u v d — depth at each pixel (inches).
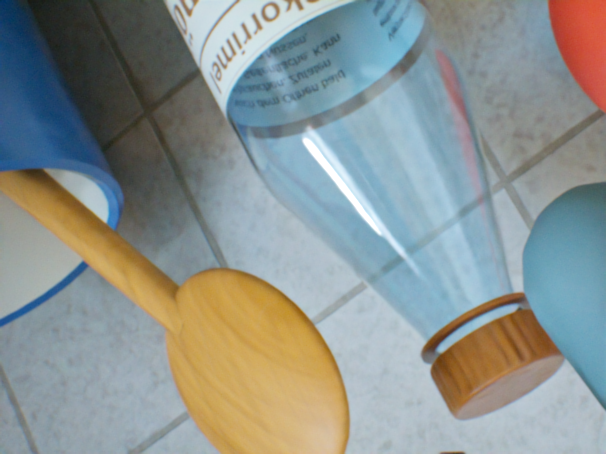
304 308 20.12
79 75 22.39
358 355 19.66
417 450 19.10
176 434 20.78
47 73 18.55
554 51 18.96
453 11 19.69
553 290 4.94
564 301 4.92
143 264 16.31
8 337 22.35
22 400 22.08
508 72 19.21
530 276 5.04
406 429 19.21
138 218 21.55
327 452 14.34
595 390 4.97
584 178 18.56
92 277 21.79
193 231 21.09
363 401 19.54
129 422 21.16
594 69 17.26
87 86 22.29
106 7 22.32
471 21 19.55
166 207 21.36
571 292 4.90
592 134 18.59
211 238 20.94
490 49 19.37
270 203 20.58
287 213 20.43
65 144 17.80
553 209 5.06
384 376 19.45
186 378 15.59
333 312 19.91
